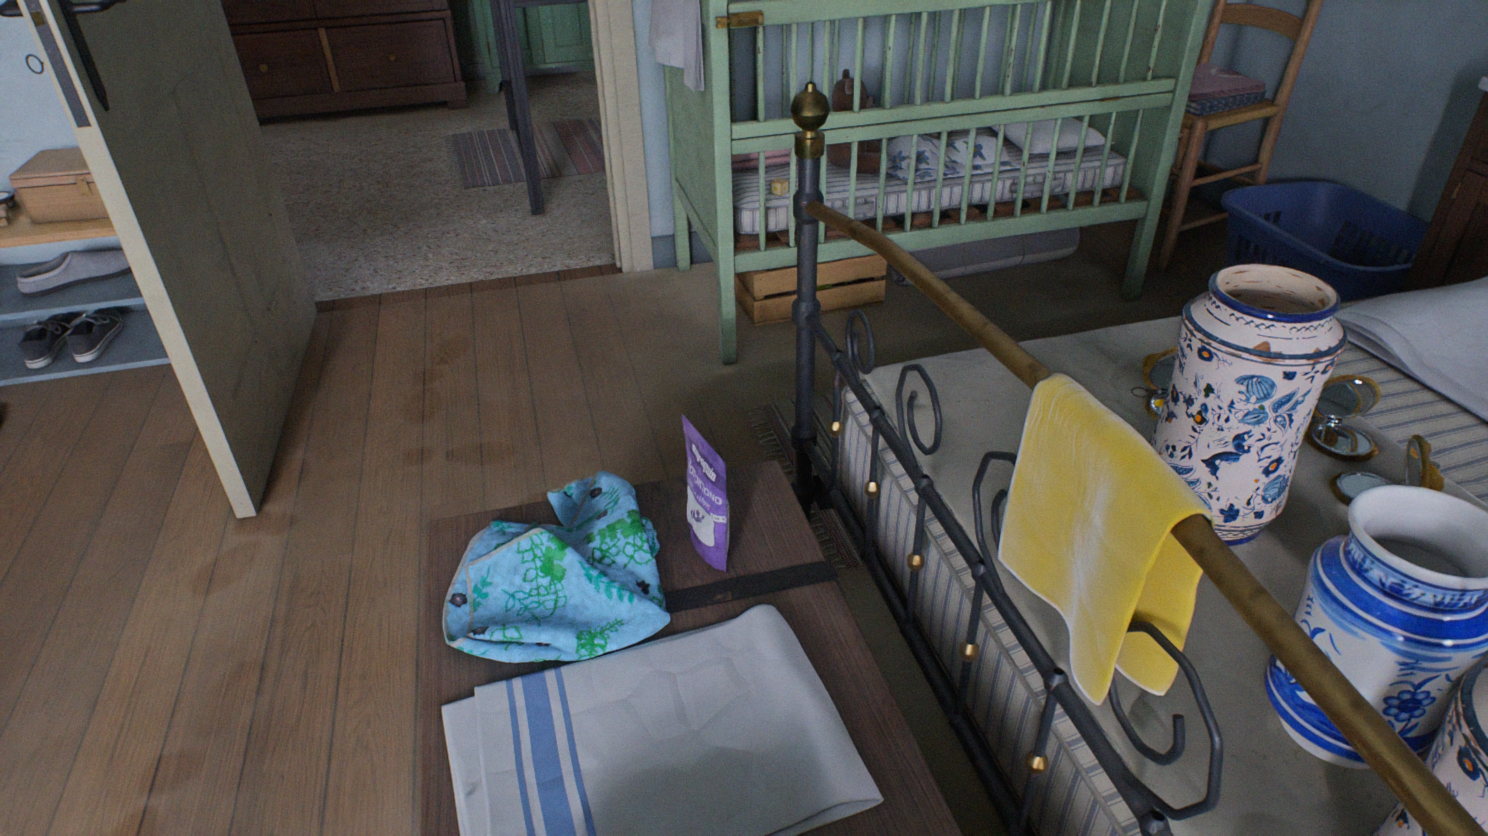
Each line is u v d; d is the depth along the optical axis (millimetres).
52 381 2568
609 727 925
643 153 2827
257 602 1868
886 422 1121
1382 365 1408
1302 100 2914
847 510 1331
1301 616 832
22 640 1802
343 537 2020
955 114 2335
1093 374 1396
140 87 1794
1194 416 1030
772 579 1091
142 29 1845
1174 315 2721
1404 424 1288
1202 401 1015
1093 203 2591
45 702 1680
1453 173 2119
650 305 2848
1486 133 2031
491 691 961
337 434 2333
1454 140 2475
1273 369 951
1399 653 752
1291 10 2901
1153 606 677
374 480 2179
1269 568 1065
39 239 2245
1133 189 2634
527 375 2538
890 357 2569
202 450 2291
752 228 2437
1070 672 951
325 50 4245
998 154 2430
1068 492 714
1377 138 2688
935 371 1409
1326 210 2787
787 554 1129
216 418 1929
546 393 2463
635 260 3008
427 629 1045
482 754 900
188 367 1858
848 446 1398
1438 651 740
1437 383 1351
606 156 2859
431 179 3760
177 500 2136
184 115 2002
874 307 2803
